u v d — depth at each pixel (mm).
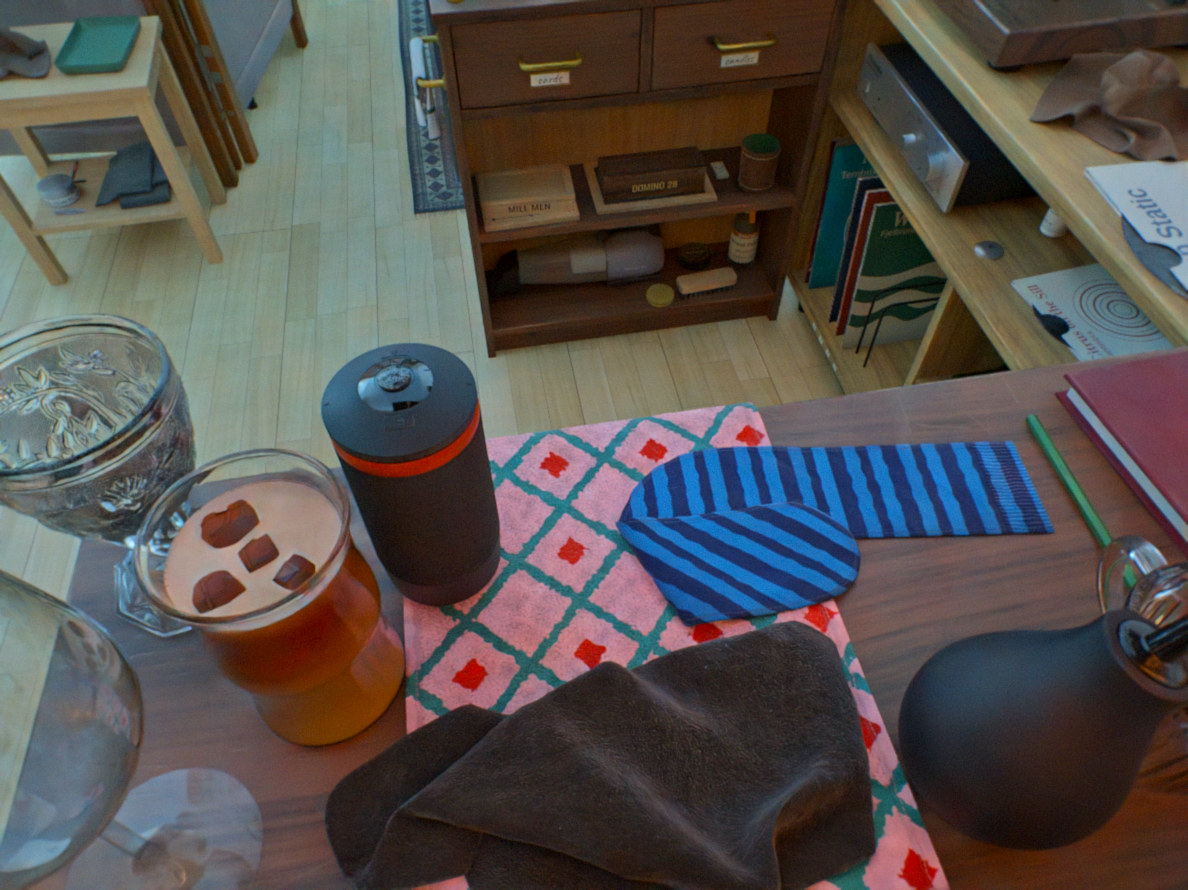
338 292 1952
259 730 415
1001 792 327
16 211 1818
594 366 1795
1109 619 316
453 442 356
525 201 1562
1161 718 309
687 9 1315
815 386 1752
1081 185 961
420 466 354
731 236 1828
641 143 1703
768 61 1405
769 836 355
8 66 1659
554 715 391
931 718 348
